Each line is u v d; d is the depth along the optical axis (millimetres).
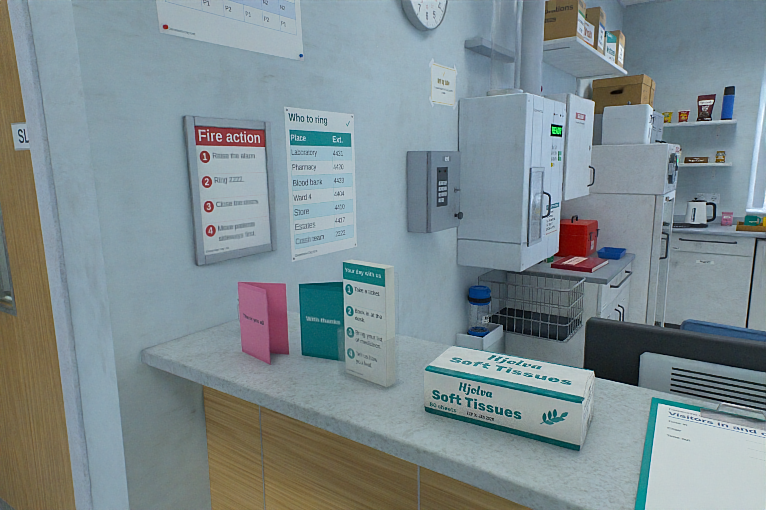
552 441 697
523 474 635
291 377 925
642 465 648
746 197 4310
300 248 1448
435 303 2156
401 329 1945
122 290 1036
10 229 1474
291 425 1053
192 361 1007
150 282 1084
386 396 845
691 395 886
